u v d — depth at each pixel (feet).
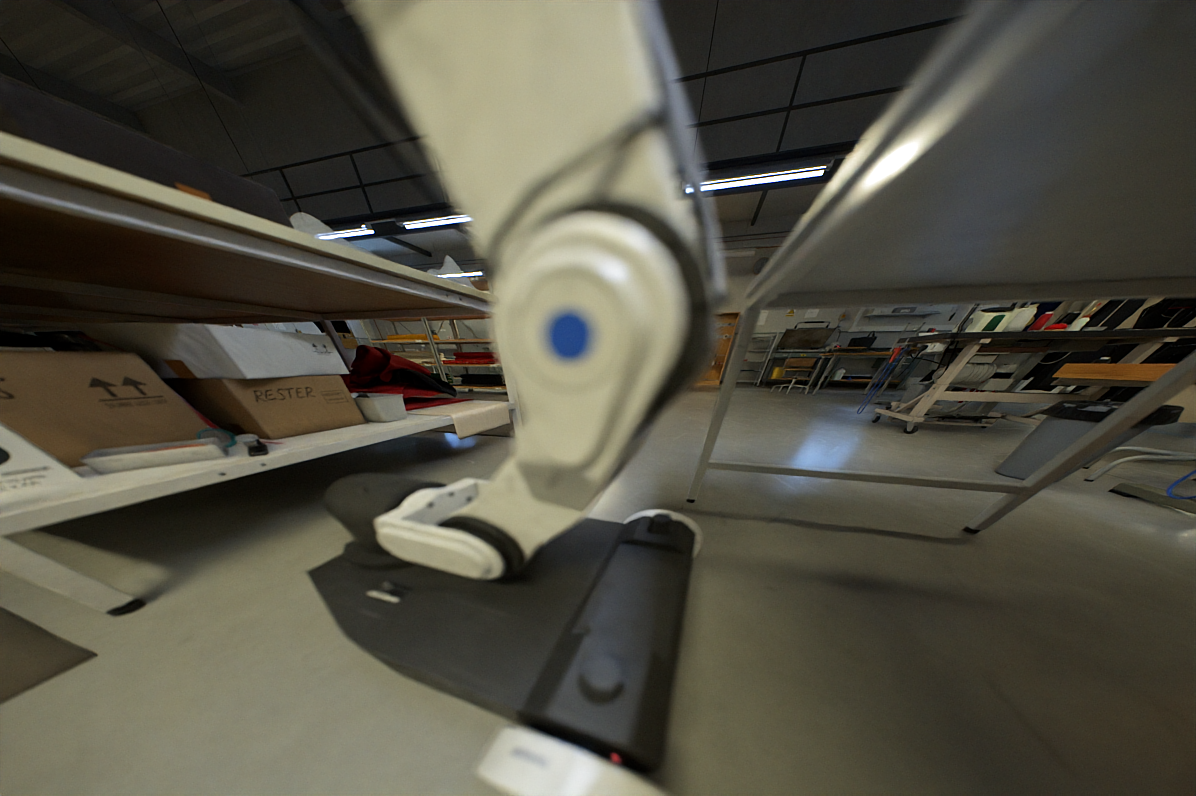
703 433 6.880
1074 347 5.753
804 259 1.109
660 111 0.393
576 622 1.247
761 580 2.241
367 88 0.638
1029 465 4.110
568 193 0.474
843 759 1.231
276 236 2.066
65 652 1.642
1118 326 7.049
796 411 10.100
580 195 0.471
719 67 13.596
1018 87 0.415
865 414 9.589
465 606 1.397
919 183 0.637
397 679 1.529
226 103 19.127
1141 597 2.099
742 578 2.260
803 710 1.403
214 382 2.511
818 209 0.924
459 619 1.326
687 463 4.828
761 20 12.588
